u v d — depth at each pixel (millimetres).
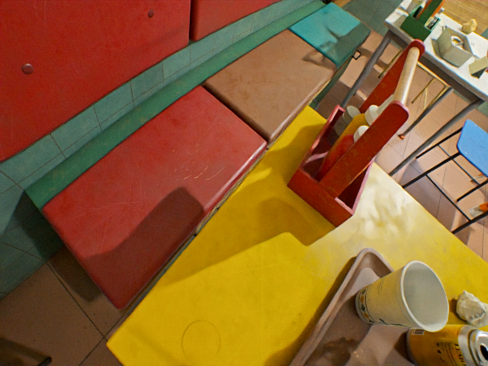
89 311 920
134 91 852
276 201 480
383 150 1750
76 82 576
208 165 807
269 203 474
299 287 415
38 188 689
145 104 919
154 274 644
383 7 2502
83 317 905
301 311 398
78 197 662
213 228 428
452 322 448
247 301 387
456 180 1828
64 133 694
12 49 430
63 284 937
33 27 436
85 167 755
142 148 780
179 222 704
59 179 717
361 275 446
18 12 409
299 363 351
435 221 558
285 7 1410
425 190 1680
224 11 897
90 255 605
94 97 652
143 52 706
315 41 1319
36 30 442
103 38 566
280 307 394
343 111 555
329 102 1835
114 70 656
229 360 342
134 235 657
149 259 640
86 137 781
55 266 958
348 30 1499
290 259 434
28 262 870
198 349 340
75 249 603
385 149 1761
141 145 784
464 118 2319
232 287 392
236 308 379
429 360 353
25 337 836
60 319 883
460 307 441
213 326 359
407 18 1015
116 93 784
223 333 358
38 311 877
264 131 929
